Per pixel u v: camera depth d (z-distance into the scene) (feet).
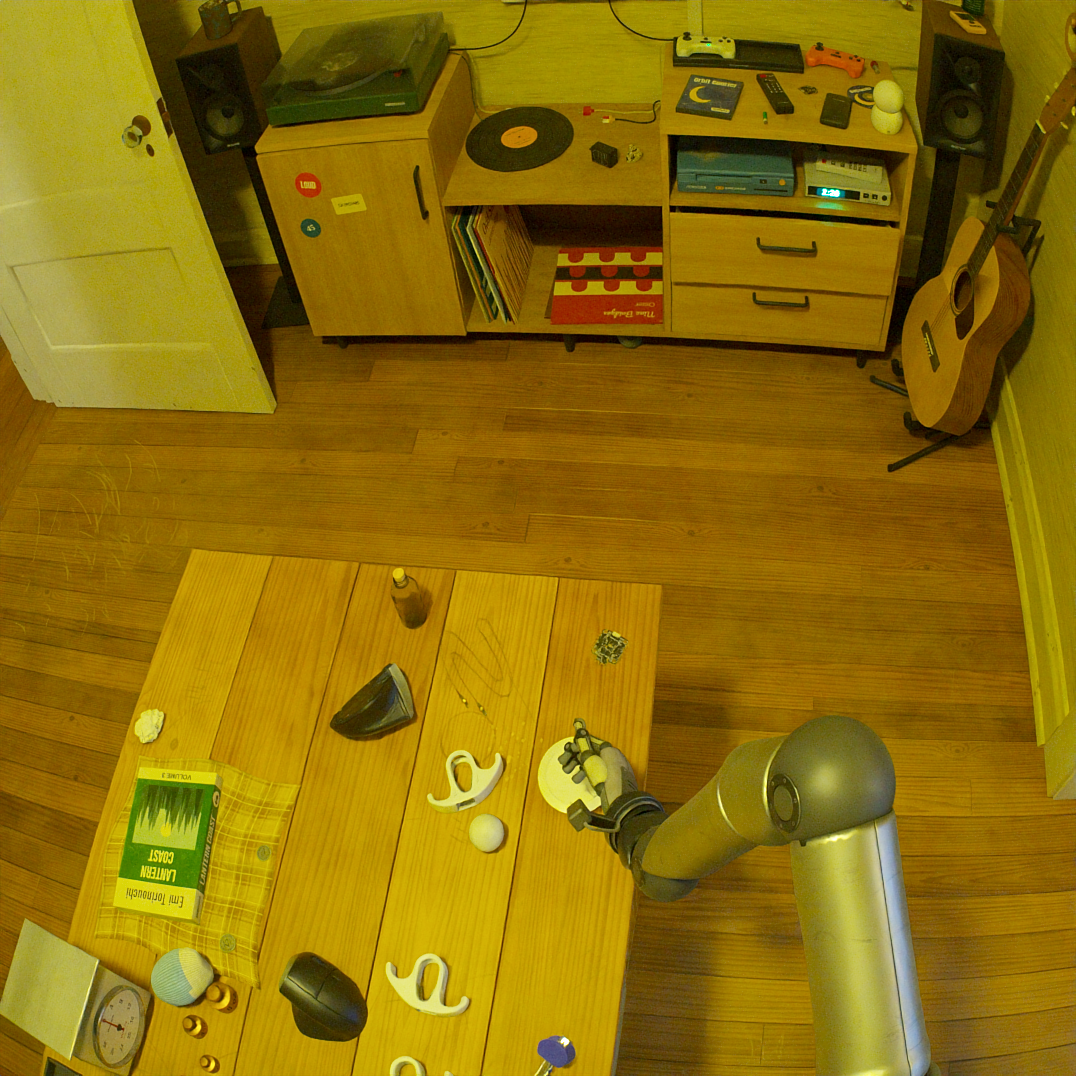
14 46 5.614
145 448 8.632
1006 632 6.359
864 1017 1.699
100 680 7.153
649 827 2.852
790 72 6.777
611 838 2.925
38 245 7.322
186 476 8.328
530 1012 3.162
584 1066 3.020
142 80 5.838
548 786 3.579
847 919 1.758
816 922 1.807
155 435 8.714
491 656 4.046
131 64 5.726
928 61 6.073
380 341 9.002
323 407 8.580
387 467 8.044
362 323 8.446
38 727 6.953
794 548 7.050
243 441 8.476
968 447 7.384
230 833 3.696
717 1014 5.198
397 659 4.094
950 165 6.822
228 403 8.580
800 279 7.146
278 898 3.518
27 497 8.520
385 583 4.335
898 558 6.868
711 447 7.719
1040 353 6.374
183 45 8.006
